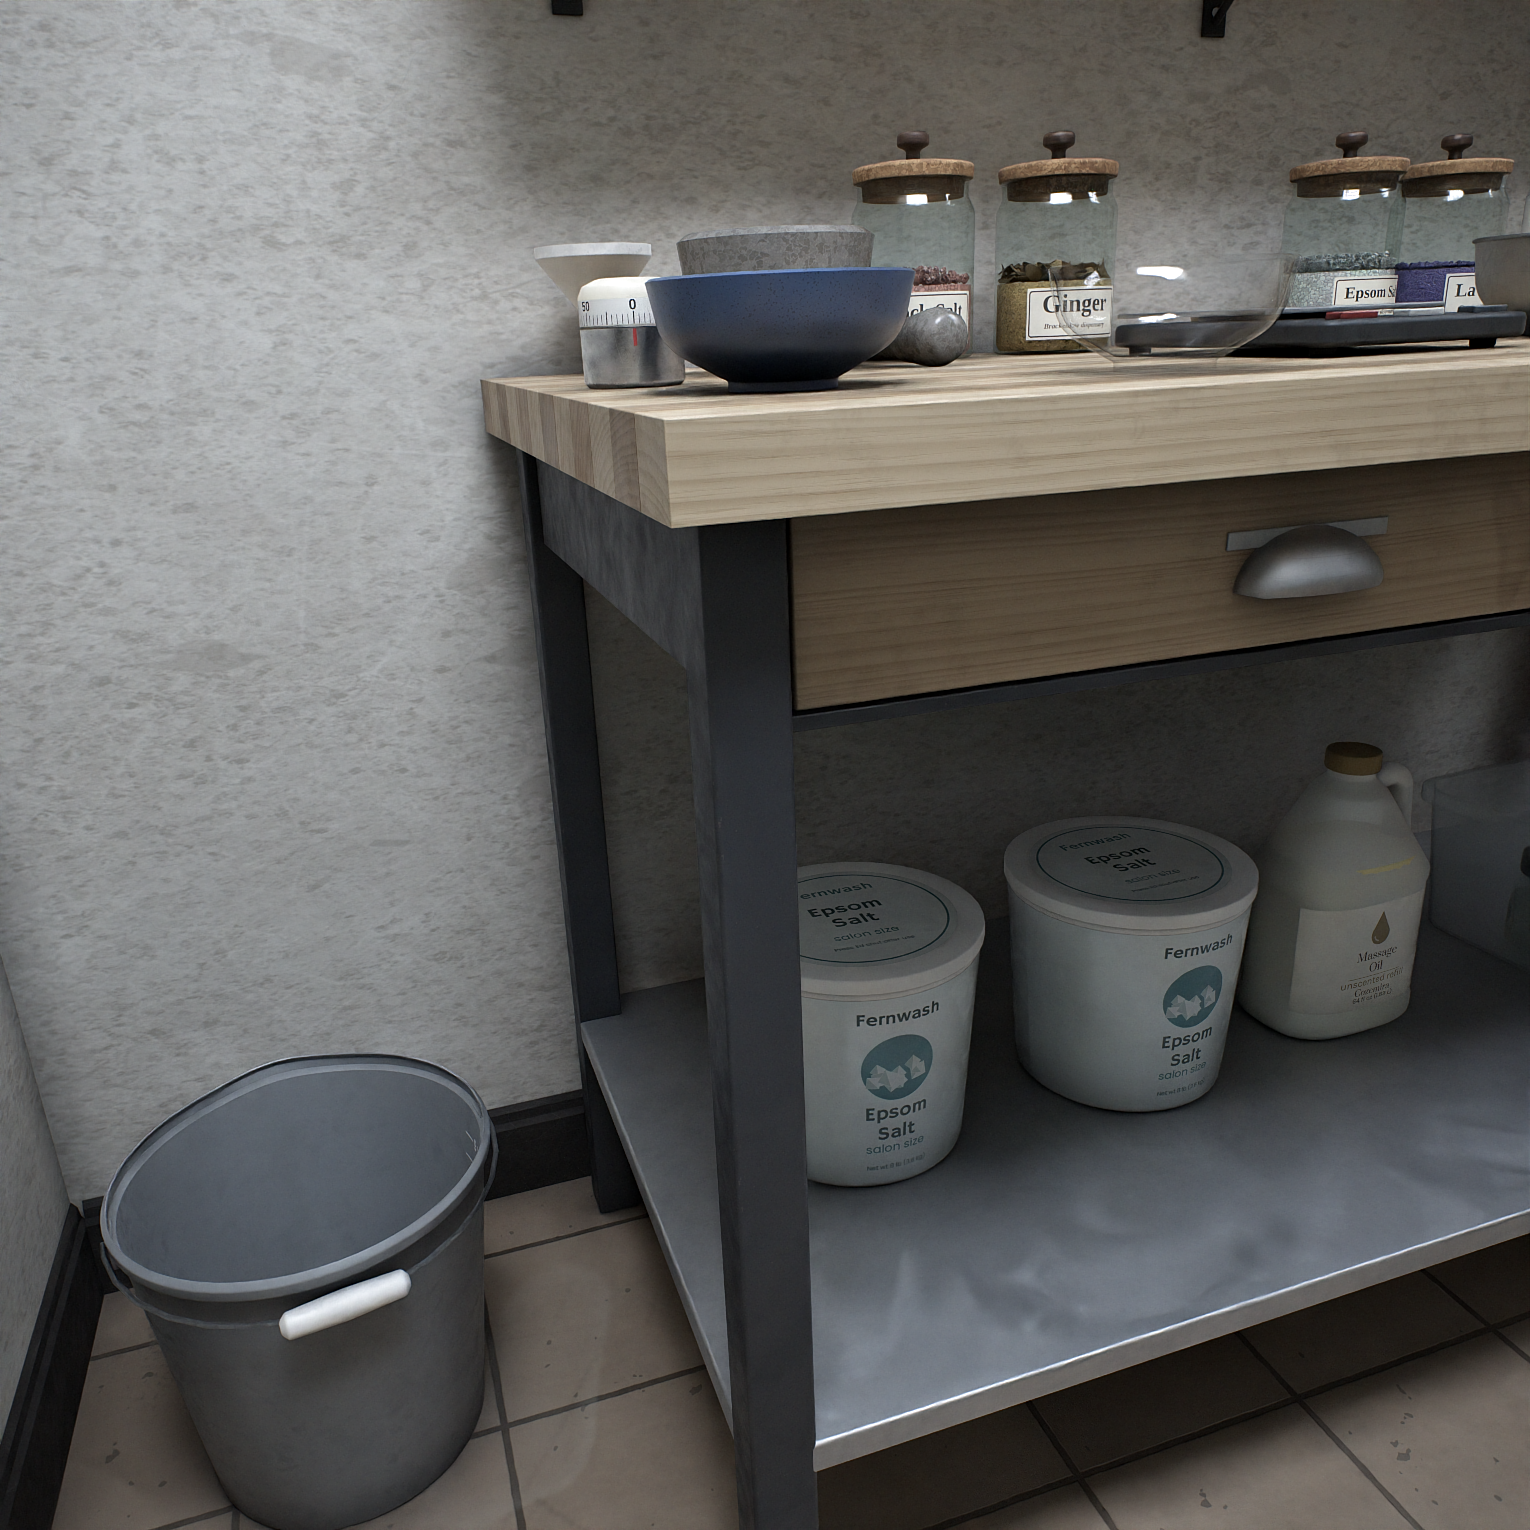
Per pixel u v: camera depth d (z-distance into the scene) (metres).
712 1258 0.855
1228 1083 1.024
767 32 1.012
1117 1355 0.771
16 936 1.039
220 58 0.897
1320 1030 1.070
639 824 1.194
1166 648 0.629
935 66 1.064
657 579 0.647
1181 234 1.187
